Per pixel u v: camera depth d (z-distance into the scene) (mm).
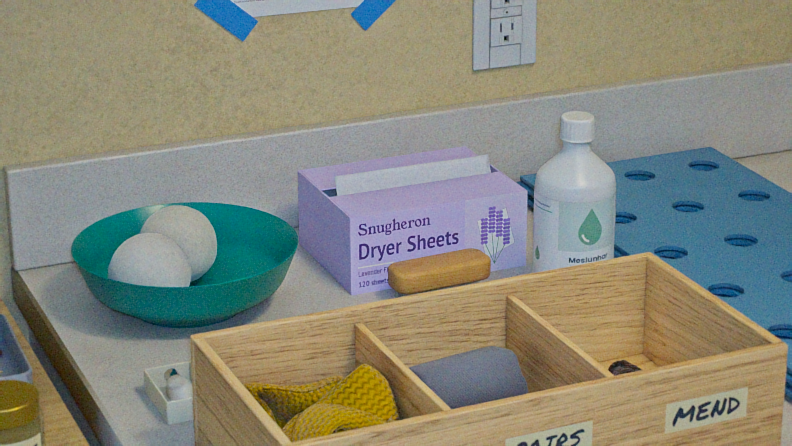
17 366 1678
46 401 1635
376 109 1974
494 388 1535
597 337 1653
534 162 2045
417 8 1954
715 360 1462
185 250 1779
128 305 1703
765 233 1879
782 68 2128
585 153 1713
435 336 1587
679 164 2057
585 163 1710
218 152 1901
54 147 1855
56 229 1863
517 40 2002
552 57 2033
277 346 1530
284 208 1950
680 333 1614
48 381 1669
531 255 1896
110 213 1879
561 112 2038
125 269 1716
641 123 2081
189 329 1741
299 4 1901
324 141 1942
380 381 1481
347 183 1838
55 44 1822
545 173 1719
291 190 1946
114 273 1723
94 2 1823
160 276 1713
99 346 1709
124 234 1836
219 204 1857
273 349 1530
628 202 1956
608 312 1649
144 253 1716
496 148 2022
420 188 1851
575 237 1715
